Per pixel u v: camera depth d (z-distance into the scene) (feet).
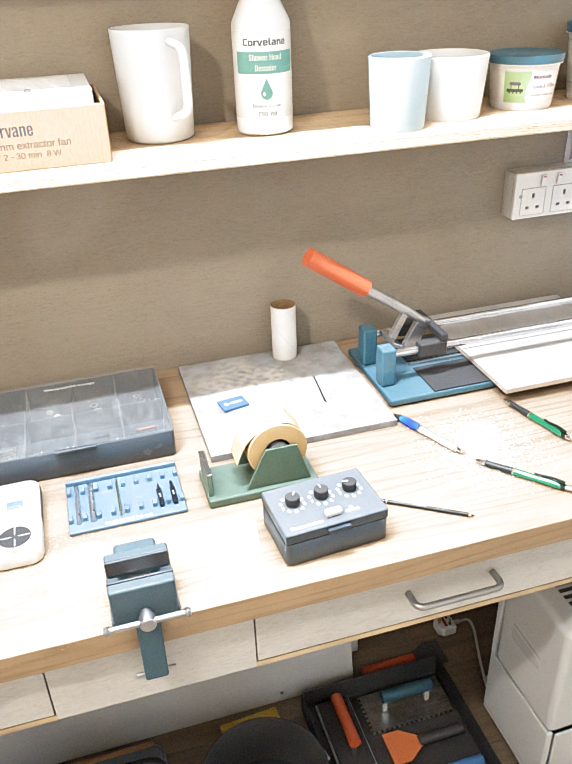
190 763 5.315
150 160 3.276
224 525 3.300
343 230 4.461
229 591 2.963
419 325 4.242
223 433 3.862
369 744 5.380
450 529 3.228
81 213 3.978
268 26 3.365
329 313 4.707
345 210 4.403
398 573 3.109
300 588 2.986
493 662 5.257
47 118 3.120
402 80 3.424
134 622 2.718
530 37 4.222
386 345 4.124
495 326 4.682
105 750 5.427
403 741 5.339
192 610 2.885
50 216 3.940
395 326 4.207
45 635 2.806
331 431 3.841
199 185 4.087
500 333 4.270
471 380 4.191
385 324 4.866
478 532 3.205
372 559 3.088
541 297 5.032
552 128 3.727
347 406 4.043
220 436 3.839
